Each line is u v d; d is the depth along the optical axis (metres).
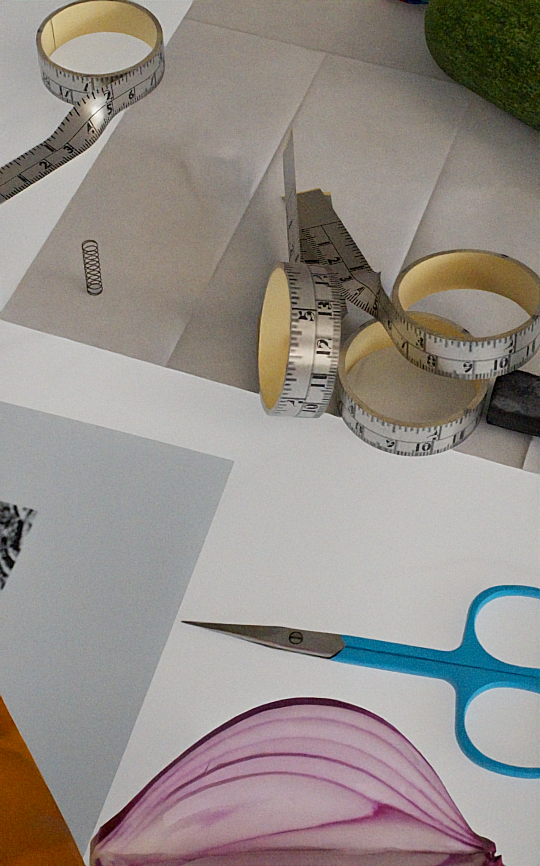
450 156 0.486
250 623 0.382
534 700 0.370
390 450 0.413
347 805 0.304
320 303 0.391
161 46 0.497
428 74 0.510
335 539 0.398
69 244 0.460
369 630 0.381
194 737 0.363
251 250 0.459
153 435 0.417
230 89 0.504
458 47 0.483
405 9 0.531
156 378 0.429
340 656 0.373
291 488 0.407
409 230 0.466
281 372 0.426
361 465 0.412
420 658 0.374
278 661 0.376
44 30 0.502
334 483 0.408
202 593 0.387
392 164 0.483
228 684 0.371
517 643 0.380
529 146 0.490
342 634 0.377
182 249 0.459
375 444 0.414
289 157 0.460
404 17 0.528
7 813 0.341
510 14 0.472
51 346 0.436
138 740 0.362
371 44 0.519
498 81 0.478
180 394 0.426
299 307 0.389
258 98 0.501
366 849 0.305
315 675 0.373
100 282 0.447
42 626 0.380
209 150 0.486
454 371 0.404
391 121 0.496
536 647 0.379
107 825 0.304
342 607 0.385
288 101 0.501
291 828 0.303
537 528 0.401
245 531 0.399
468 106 0.501
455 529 0.400
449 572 0.392
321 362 0.390
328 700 0.305
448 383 0.430
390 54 0.516
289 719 0.302
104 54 0.514
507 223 0.468
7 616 0.381
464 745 0.359
